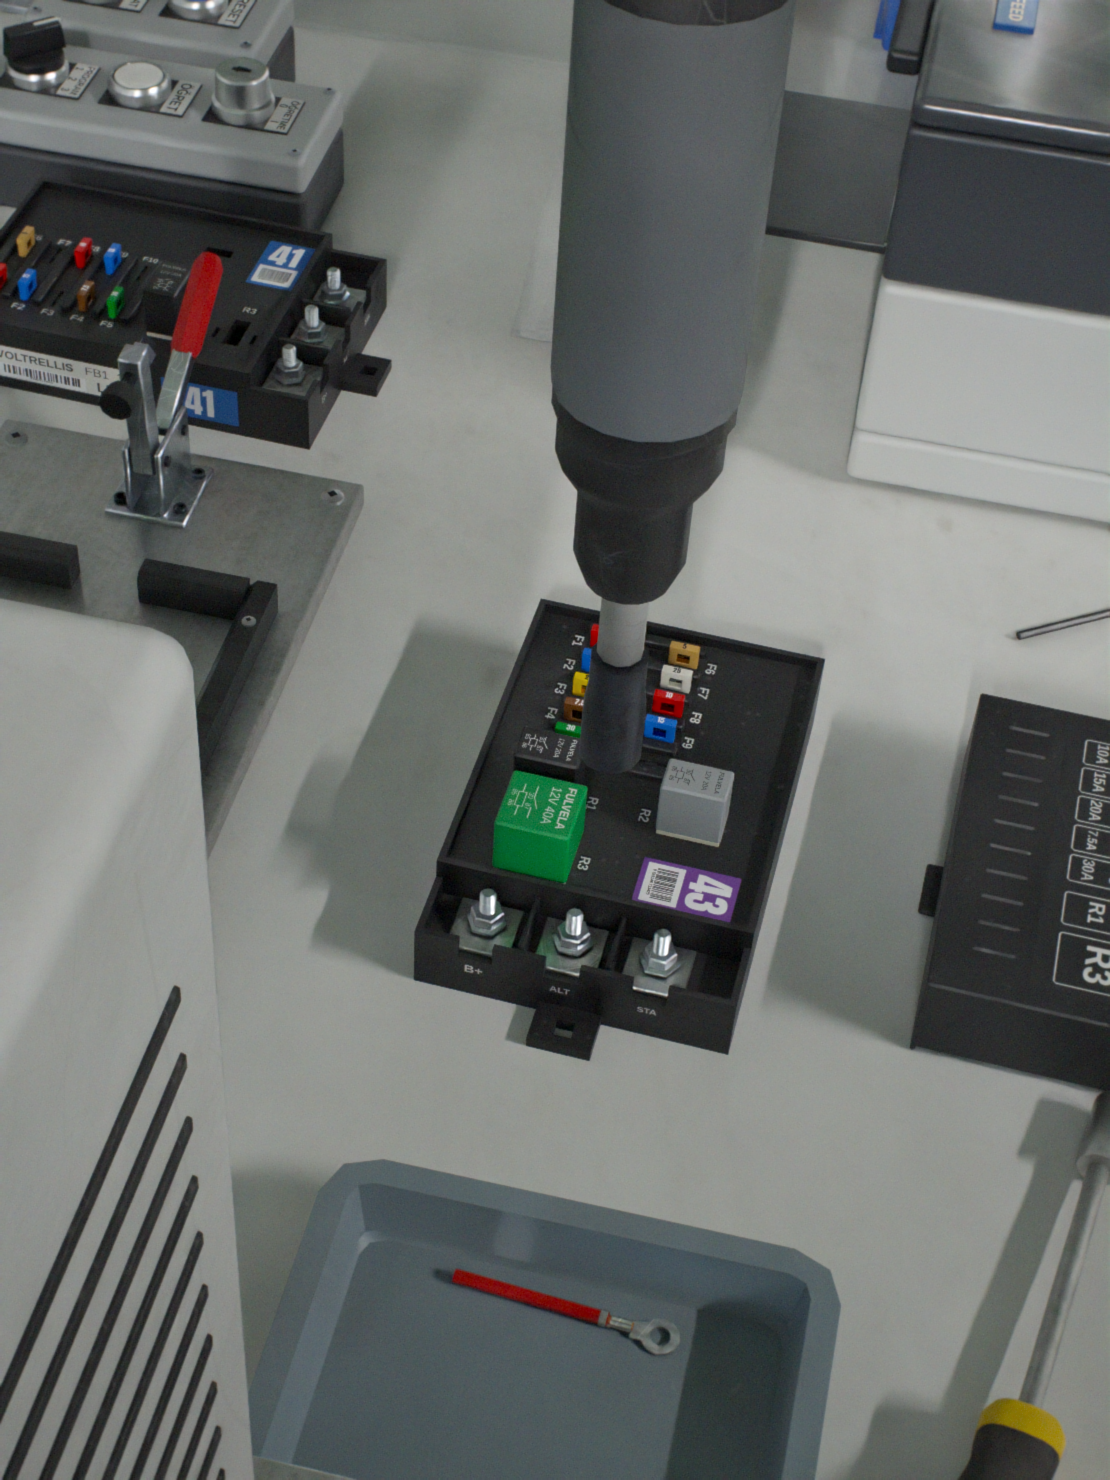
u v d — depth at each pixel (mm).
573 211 493
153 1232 398
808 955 823
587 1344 708
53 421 1010
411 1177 721
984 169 888
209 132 1080
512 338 1070
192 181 1088
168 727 349
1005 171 887
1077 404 951
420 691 906
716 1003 774
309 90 1110
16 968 310
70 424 1010
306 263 1050
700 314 499
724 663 882
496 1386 697
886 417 976
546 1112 771
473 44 1253
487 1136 763
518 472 1003
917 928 835
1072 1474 690
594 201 485
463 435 1018
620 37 457
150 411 914
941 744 900
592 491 538
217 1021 415
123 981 351
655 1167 758
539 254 1115
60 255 1045
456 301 1088
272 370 1011
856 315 1097
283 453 1003
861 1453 691
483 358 1058
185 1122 404
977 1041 784
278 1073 776
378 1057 783
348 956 812
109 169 1093
